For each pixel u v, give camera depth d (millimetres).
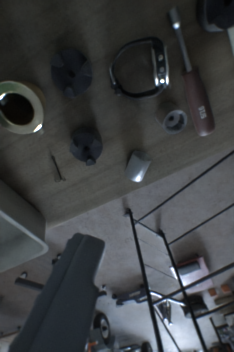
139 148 346
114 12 231
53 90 275
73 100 286
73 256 51
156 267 2407
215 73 284
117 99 291
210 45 262
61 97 281
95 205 420
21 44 240
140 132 328
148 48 256
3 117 241
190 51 263
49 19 228
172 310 3384
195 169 1527
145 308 3195
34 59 250
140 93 277
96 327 2825
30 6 220
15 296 2480
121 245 2045
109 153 346
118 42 249
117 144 337
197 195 1707
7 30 230
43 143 321
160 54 222
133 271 2407
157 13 235
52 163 346
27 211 374
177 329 4107
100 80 273
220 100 309
